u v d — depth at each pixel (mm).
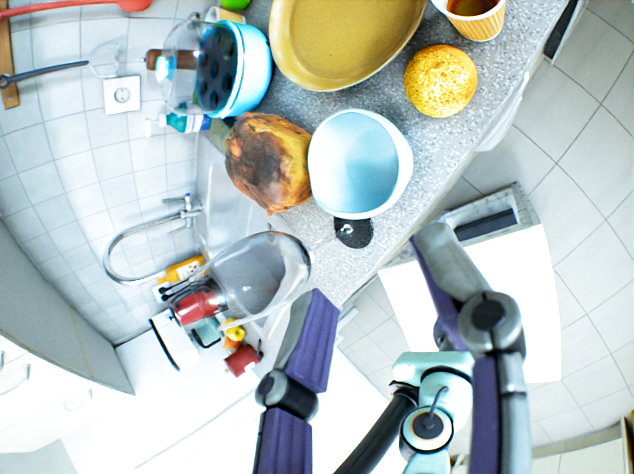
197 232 858
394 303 581
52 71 180
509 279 360
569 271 683
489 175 838
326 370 66
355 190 293
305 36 249
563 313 733
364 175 279
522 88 188
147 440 703
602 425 531
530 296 335
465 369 293
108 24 214
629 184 392
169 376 956
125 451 617
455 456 1518
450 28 148
